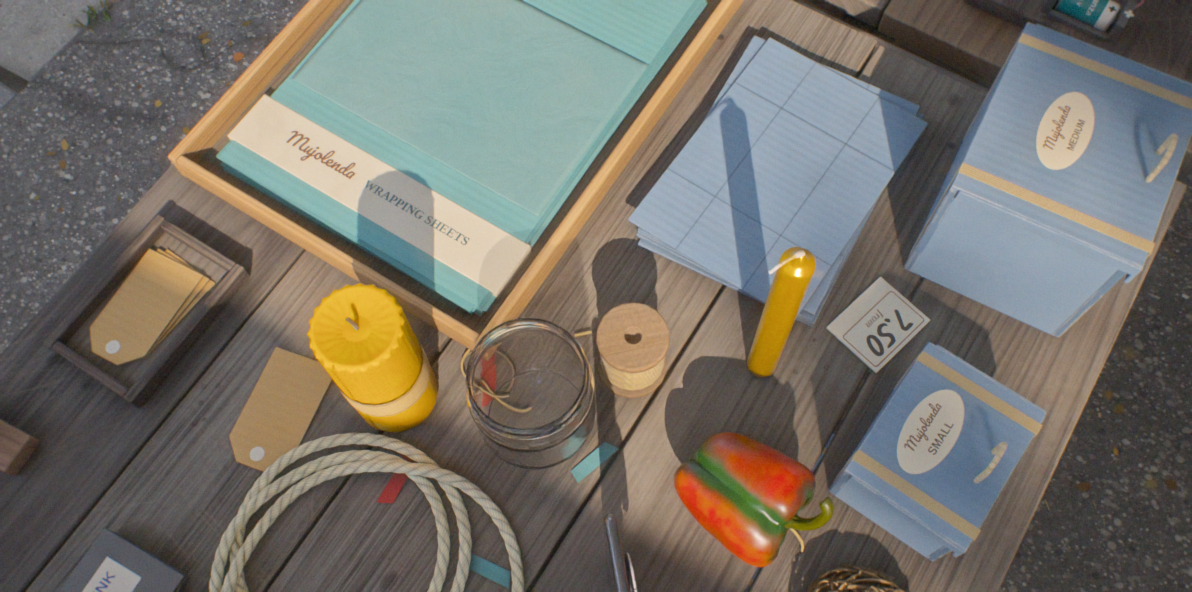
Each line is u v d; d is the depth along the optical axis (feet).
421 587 2.333
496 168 2.688
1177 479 5.031
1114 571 4.864
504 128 2.738
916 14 3.098
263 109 2.778
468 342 2.498
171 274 2.616
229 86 6.067
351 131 2.747
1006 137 2.274
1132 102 2.303
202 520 2.403
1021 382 2.494
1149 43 2.964
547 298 2.610
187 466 2.455
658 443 2.453
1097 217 2.191
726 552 2.349
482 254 2.592
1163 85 2.319
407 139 2.730
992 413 2.246
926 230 2.424
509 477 2.429
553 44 2.843
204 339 2.582
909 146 2.676
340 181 2.684
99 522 2.406
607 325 2.354
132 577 2.291
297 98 2.793
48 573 2.362
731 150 2.683
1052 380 2.494
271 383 2.526
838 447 2.439
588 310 2.594
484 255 2.591
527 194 2.655
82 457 2.468
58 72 6.132
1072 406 2.467
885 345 2.530
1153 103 2.301
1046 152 2.255
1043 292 2.401
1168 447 5.095
